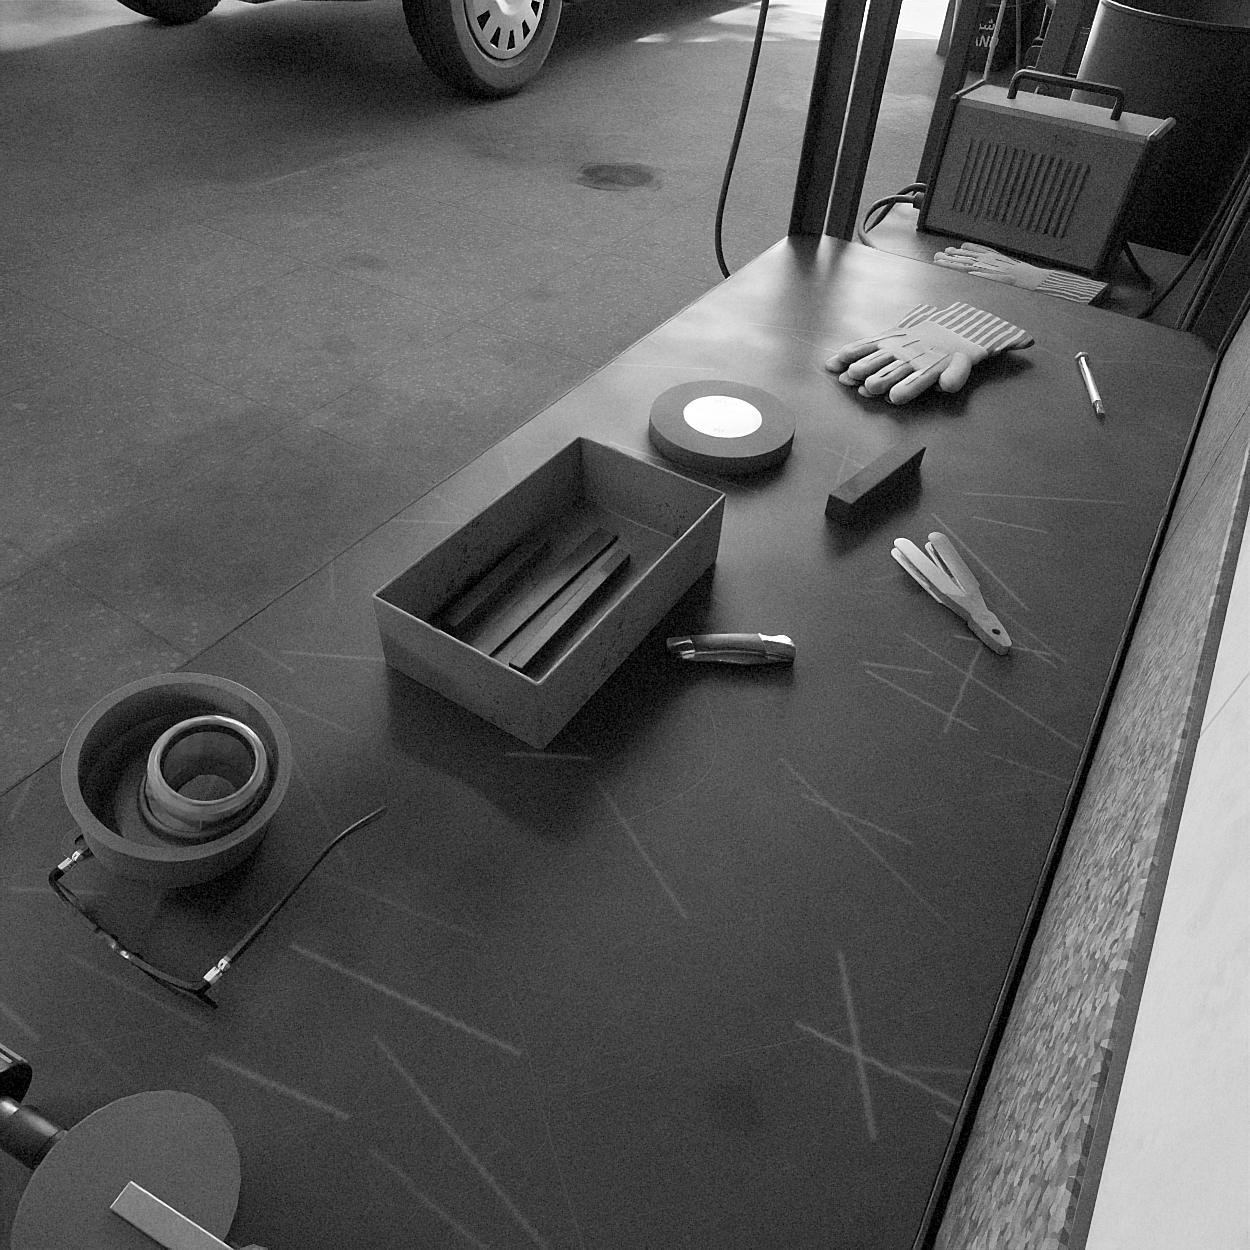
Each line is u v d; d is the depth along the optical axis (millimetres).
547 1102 466
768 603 750
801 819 598
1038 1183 320
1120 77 1538
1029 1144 353
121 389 1364
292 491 1197
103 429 1285
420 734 636
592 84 2728
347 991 503
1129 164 1323
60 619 1009
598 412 956
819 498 860
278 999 499
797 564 788
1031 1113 371
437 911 540
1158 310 1366
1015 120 1377
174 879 523
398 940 526
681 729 649
